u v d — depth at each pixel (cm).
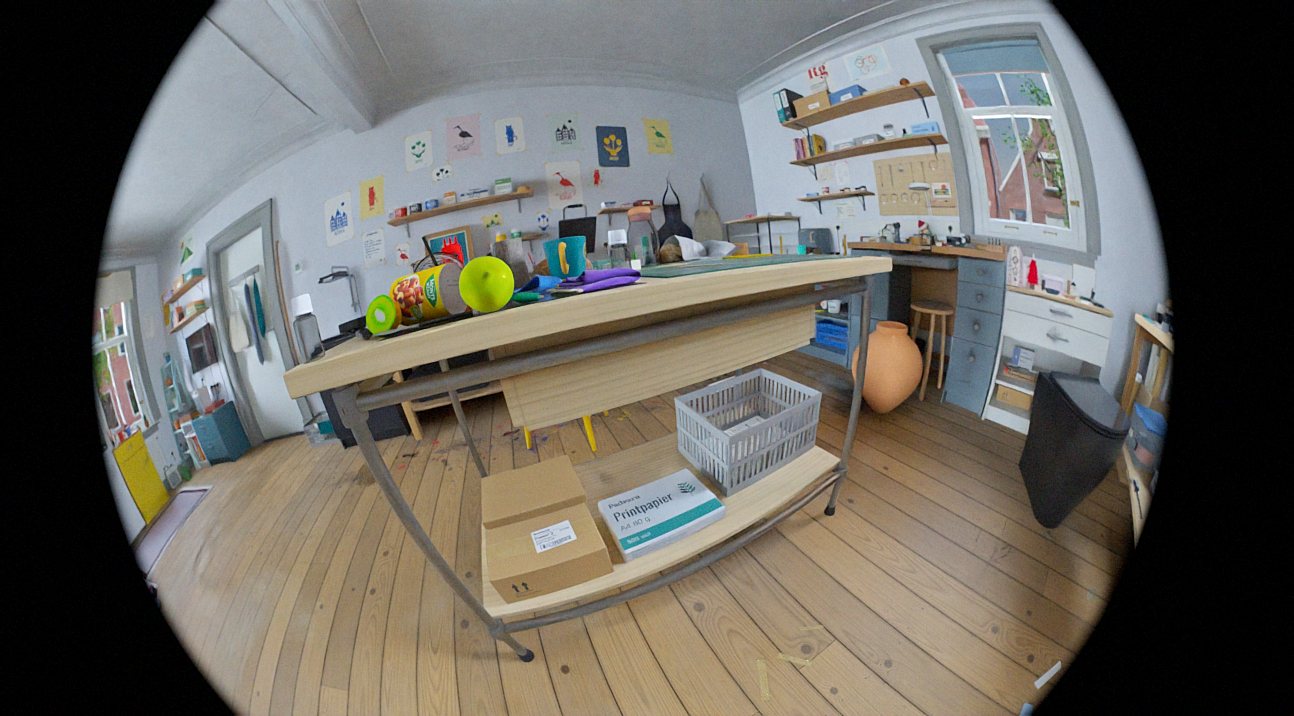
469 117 191.4
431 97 170.3
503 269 32.4
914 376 112.0
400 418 175.5
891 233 167.3
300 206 145.3
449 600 68.7
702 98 260.3
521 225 232.9
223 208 90.5
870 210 189.4
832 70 160.1
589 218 216.1
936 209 134.1
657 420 176.5
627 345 43.3
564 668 50.7
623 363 46.8
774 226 297.3
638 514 76.0
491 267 31.5
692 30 153.7
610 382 46.7
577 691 44.0
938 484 77.5
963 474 74.3
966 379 106.5
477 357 229.6
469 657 49.8
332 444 167.0
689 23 144.8
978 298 92.2
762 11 120.4
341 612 48.4
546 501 78.6
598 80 218.6
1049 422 37.1
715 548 87.6
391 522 100.8
